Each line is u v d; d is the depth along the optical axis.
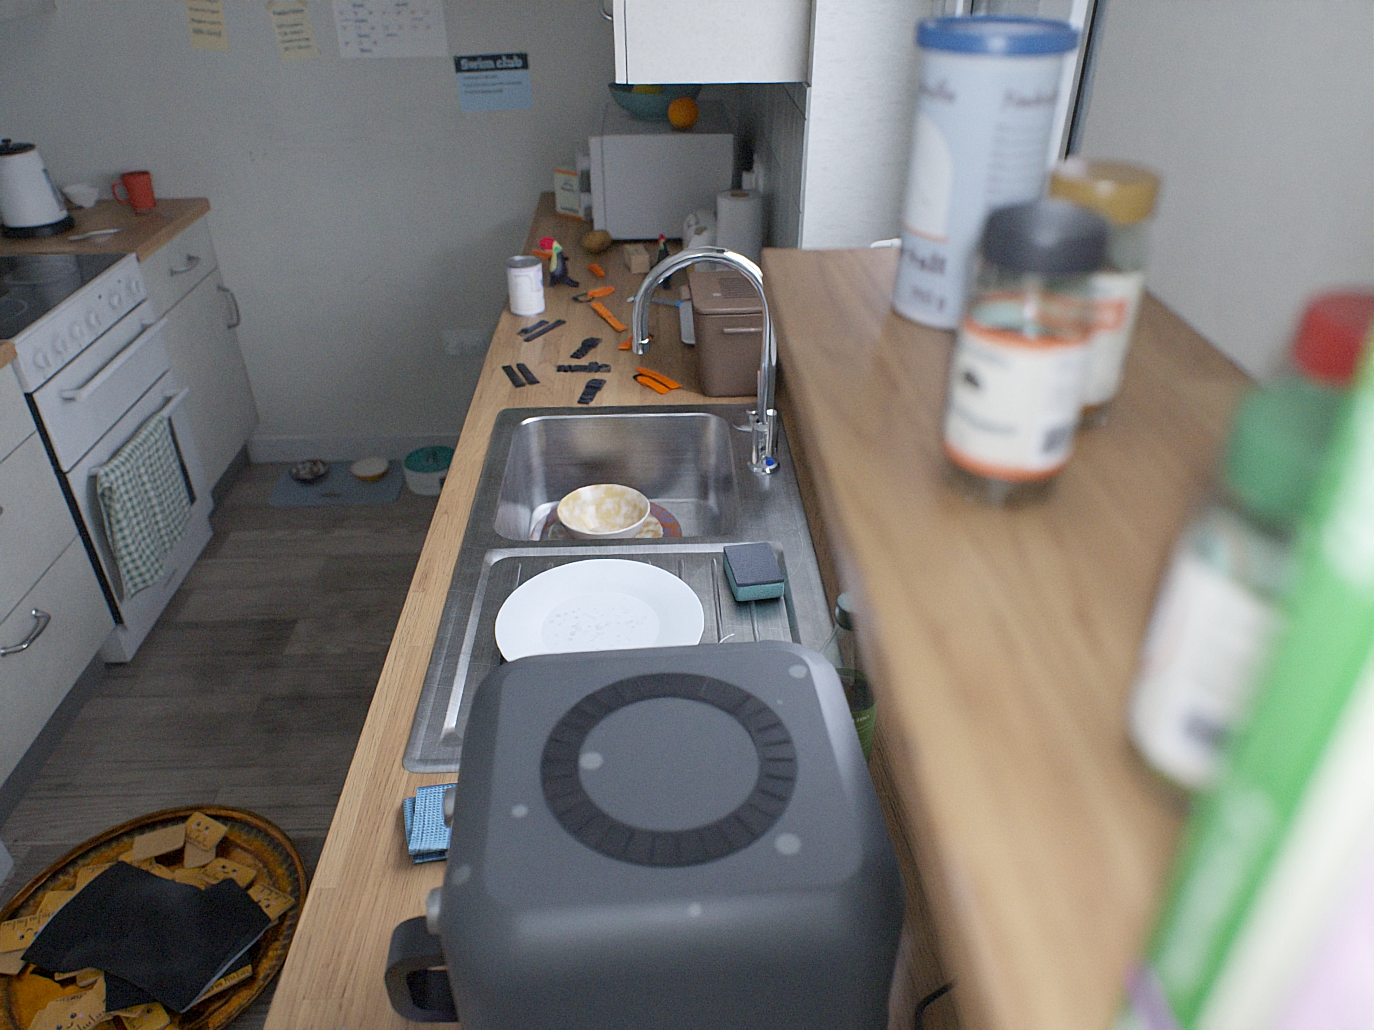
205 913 1.902
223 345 3.117
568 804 0.624
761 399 1.516
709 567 1.368
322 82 2.825
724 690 0.710
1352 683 0.112
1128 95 0.545
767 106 2.168
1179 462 0.369
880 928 0.574
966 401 0.332
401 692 1.155
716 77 1.647
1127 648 0.280
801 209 1.721
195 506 2.858
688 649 0.757
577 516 1.712
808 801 0.626
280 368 3.291
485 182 2.990
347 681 2.511
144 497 2.454
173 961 1.828
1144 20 0.525
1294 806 0.123
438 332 3.242
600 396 1.814
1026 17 0.453
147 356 2.605
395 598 2.801
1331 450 0.181
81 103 2.833
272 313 3.188
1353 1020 0.113
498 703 0.703
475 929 0.559
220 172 2.948
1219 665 0.206
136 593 2.525
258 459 3.455
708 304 1.713
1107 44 0.568
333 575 2.895
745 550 1.343
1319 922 0.131
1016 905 0.210
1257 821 0.130
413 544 3.028
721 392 1.798
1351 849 0.123
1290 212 0.408
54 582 2.219
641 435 1.764
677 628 1.232
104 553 2.383
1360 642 0.111
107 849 2.067
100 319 2.353
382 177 2.972
